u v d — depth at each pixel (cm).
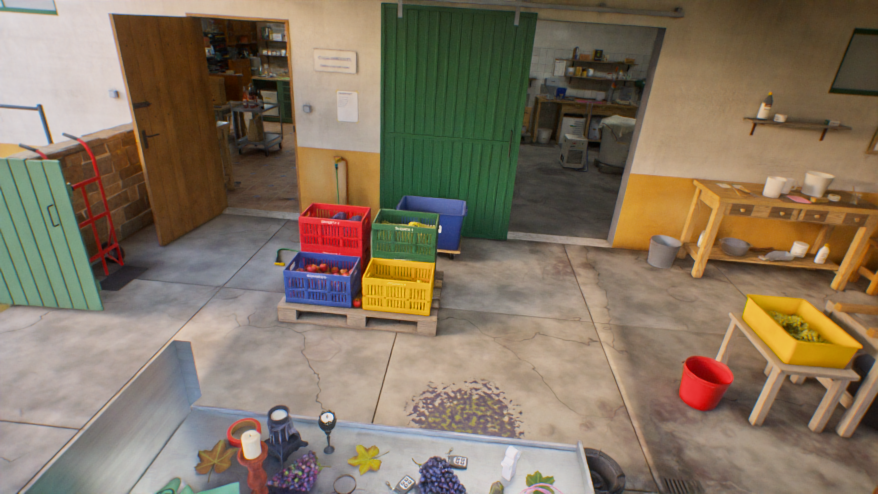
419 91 453.4
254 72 1041.6
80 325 334.5
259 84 994.4
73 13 454.2
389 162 486.6
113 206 444.4
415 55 439.1
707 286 447.0
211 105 499.6
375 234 363.5
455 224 440.5
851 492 247.4
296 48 451.7
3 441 243.6
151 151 419.7
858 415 274.9
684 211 491.3
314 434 151.1
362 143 487.1
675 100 445.2
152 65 407.5
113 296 370.1
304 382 296.5
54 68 478.8
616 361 335.1
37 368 293.1
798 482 251.1
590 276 450.8
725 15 411.8
